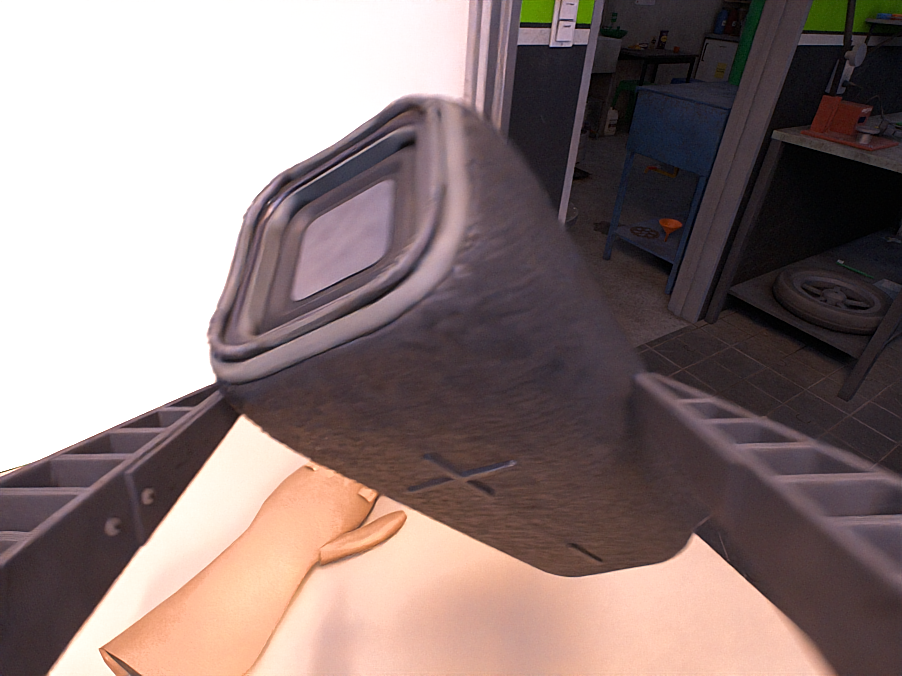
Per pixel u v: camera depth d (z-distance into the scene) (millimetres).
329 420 105
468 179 99
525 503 143
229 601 414
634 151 2569
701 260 2297
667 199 3837
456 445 113
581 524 159
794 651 429
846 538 64
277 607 420
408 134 122
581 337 114
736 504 88
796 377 2121
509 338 95
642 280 2753
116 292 507
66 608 71
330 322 93
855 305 2279
